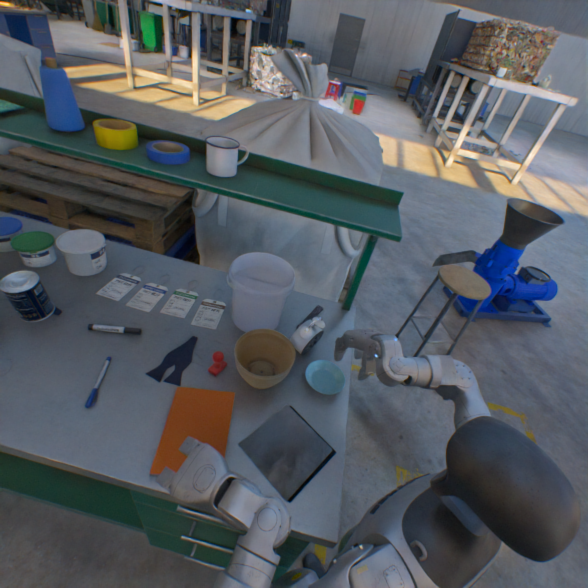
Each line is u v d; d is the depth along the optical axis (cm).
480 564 43.0
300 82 160.7
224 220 170.0
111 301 103.2
